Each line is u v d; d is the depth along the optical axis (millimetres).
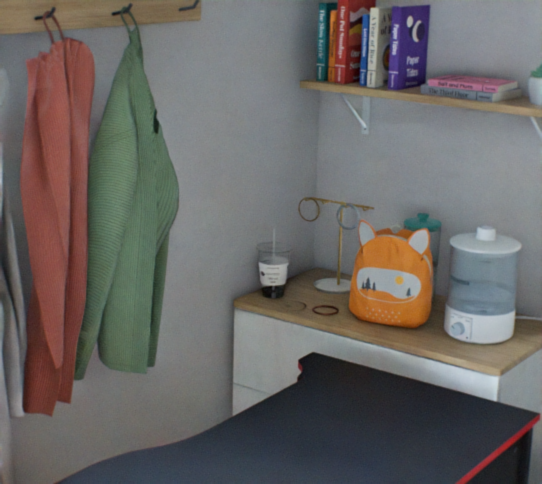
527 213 3020
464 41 3024
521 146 2991
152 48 2702
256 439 2336
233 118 3008
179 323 2977
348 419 2444
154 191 2480
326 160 3360
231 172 3044
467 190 3109
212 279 3060
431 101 2893
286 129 3218
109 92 2610
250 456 2260
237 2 2934
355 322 2960
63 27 2334
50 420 2646
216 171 2990
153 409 2953
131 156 2426
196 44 2831
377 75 3019
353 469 2219
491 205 3076
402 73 2981
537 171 2979
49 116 2261
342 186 3346
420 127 3154
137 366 2591
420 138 3161
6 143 2387
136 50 2427
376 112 3227
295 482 2160
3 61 2341
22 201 2277
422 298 2880
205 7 2834
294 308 3054
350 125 3286
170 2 2586
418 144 3169
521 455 2518
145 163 2466
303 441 2333
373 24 2980
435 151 3142
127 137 2416
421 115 3145
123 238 2498
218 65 2917
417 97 2914
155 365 2927
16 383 2298
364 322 2962
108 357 2595
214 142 2961
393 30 2943
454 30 3034
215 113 2942
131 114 2423
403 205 3238
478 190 3090
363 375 2688
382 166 3252
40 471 2649
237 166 3061
